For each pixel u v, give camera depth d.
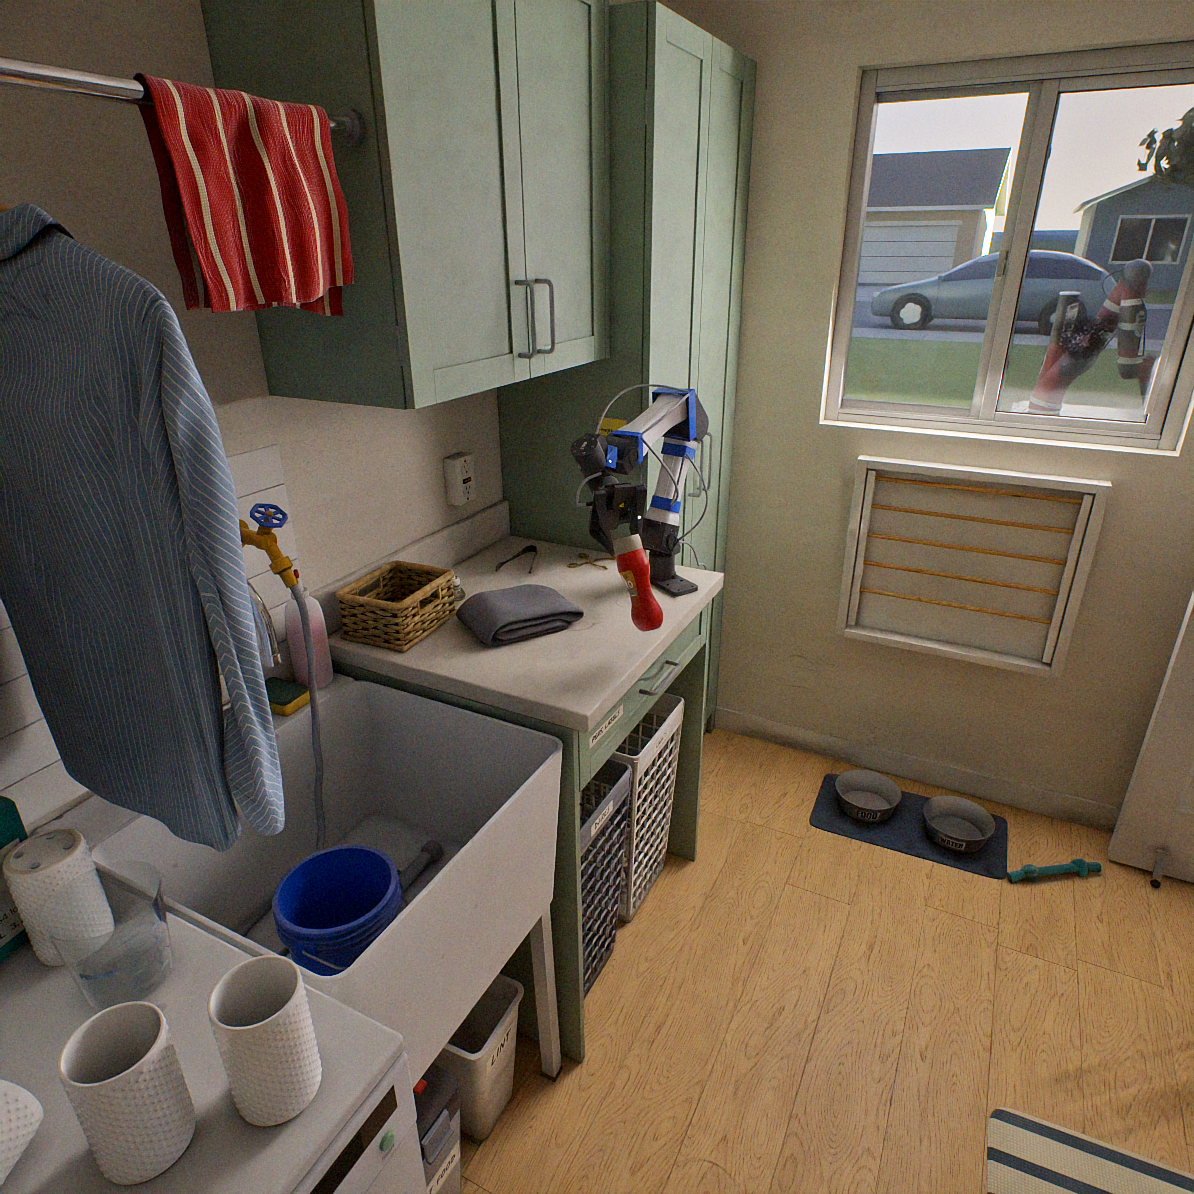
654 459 1.944
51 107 1.029
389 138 1.122
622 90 1.623
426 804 1.581
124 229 1.138
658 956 1.992
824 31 1.991
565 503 2.061
